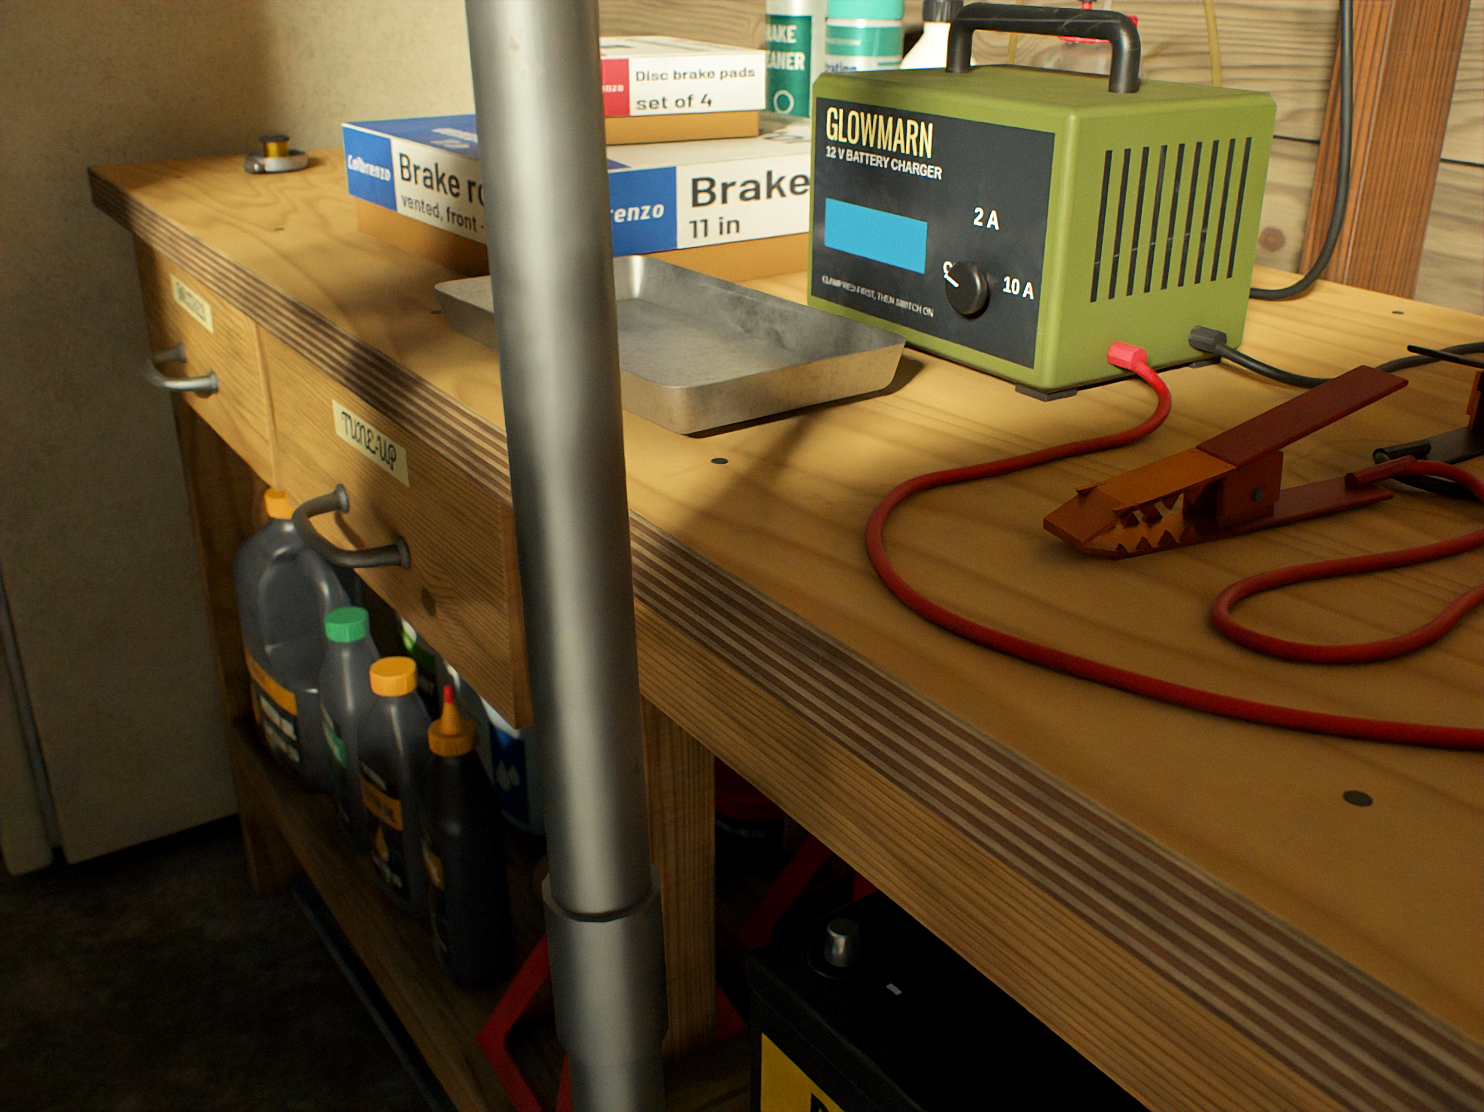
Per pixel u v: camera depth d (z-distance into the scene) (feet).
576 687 1.330
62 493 5.031
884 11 3.697
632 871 1.441
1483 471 1.971
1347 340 2.621
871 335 2.249
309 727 4.653
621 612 1.321
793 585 1.601
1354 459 2.012
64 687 5.273
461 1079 3.616
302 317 2.833
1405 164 3.064
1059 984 1.502
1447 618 1.495
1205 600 1.574
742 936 4.088
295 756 4.743
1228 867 1.119
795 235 3.063
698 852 2.724
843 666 1.477
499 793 4.598
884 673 1.422
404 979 3.921
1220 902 1.105
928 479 1.875
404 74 5.211
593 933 1.442
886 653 1.451
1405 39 2.913
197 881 5.637
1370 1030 1.009
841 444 2.049
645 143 3.081
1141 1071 1.423
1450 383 2.370
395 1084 4.649
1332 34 3.287
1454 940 1.037
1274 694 1.378
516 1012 3.575
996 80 2.401
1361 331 2.683
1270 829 1.167
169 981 5.093
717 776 4.372
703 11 5.413
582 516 1.258
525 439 1.233
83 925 5.375
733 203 2.927
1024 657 1.434
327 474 3.177
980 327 2.284
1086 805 1.211
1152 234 2.203
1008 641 1.442
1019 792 1.282
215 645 5.119
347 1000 5.016
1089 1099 1.992
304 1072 4.692
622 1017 1.494
